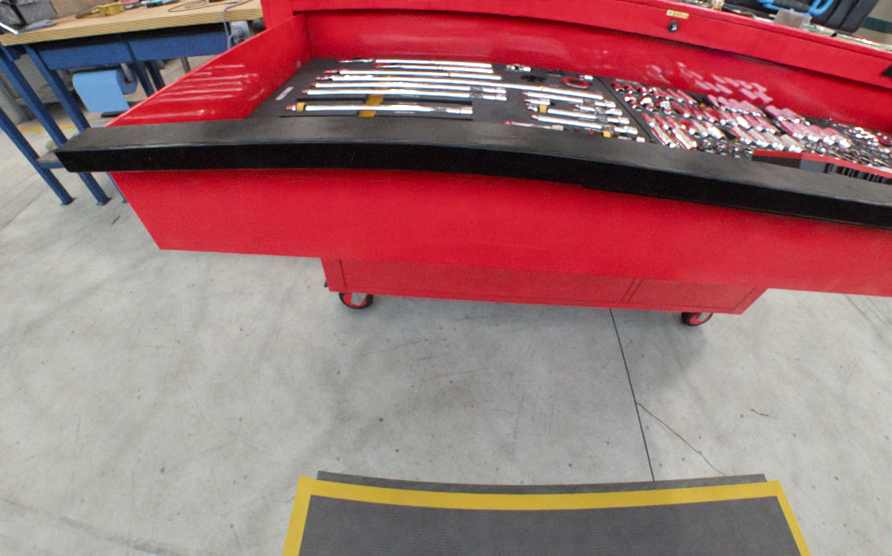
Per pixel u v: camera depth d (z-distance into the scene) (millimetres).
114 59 1176
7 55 1113
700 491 882
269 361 1147
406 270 1054
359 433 1006
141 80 1881
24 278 1335
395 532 821
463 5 536
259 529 807
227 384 1079
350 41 604
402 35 595
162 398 1024
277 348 1183
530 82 553
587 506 867
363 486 903
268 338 1207
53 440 894
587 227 277
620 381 1136
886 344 1239
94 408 977
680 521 827
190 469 890
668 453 965
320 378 1119
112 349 1128
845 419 1014
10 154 2178
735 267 297
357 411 1052
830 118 611
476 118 435
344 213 281
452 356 1195
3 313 1198
